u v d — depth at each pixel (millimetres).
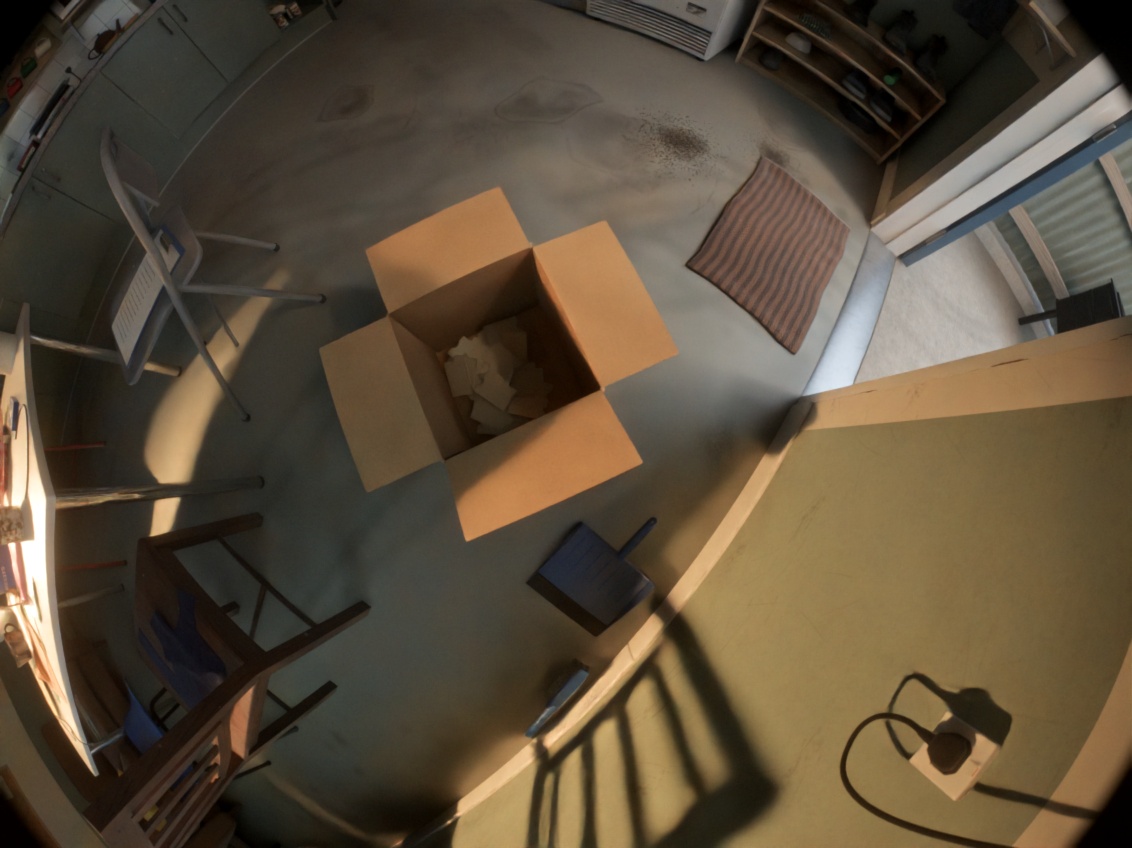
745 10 762
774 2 648
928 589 280
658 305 939
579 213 954
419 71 997
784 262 938
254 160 990
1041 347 209
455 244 634
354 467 927
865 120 880
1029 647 110
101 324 975
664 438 923
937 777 106
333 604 909
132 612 904
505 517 554
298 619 907
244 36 702
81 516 928
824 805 198
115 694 696
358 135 982
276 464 929
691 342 934
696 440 922
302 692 894
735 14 749
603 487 919
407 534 918
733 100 978
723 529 875
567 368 925
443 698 894
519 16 1014
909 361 927
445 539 916
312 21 959
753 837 227
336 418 933
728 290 929
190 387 945
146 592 462
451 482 602
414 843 773
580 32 1002
